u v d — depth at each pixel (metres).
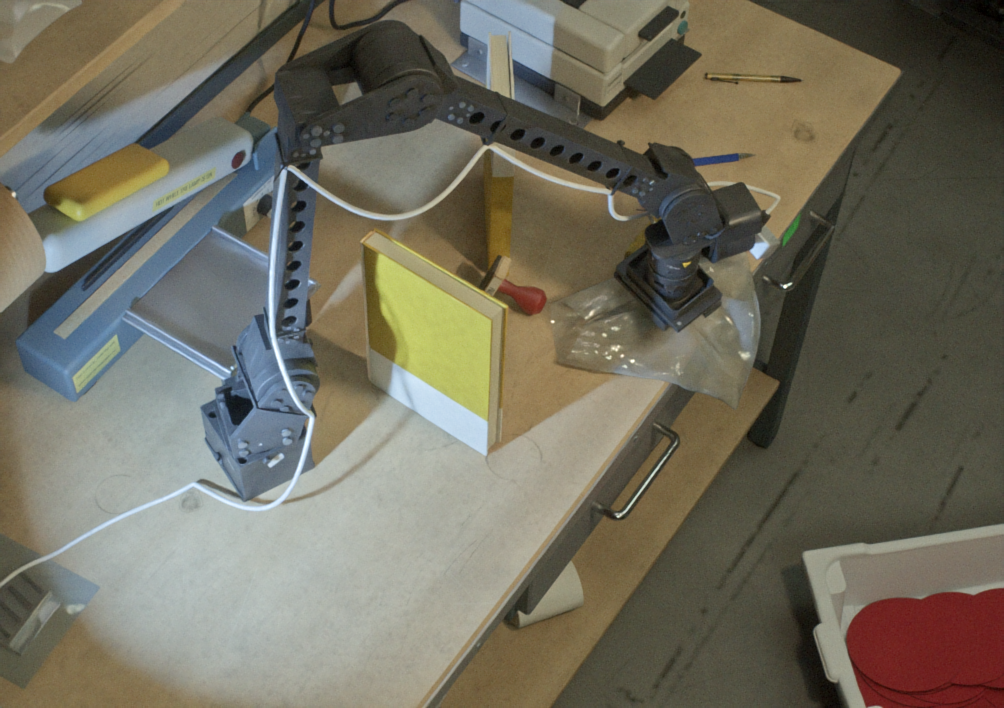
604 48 2.061
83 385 1.854
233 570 1.742
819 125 2.178
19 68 1.454
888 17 3.682
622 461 1.975
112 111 2.020
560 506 1.803
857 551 2.640
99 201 1.737
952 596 2.755
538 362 1.922
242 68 2.200
